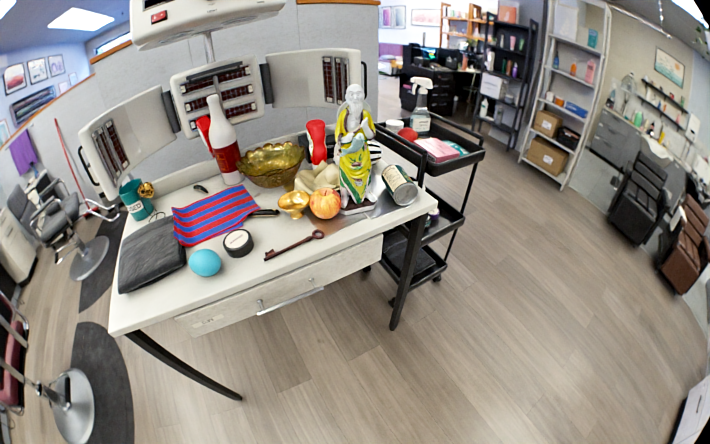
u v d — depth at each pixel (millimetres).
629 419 422
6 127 900
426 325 1195
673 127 1235
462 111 3779
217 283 477
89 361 882
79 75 2925
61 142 1431
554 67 1585
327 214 575
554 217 1748
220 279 485
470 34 3535
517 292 1274
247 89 736
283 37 942
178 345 1100
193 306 450
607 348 842
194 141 1036
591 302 1108
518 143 2640
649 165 1196
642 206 1178
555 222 1701
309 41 1007
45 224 1068
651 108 1570
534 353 977
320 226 595
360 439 800
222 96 705
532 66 1963
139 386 875
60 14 931
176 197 724
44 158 1369
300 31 956
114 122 492
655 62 1054
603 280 1205
